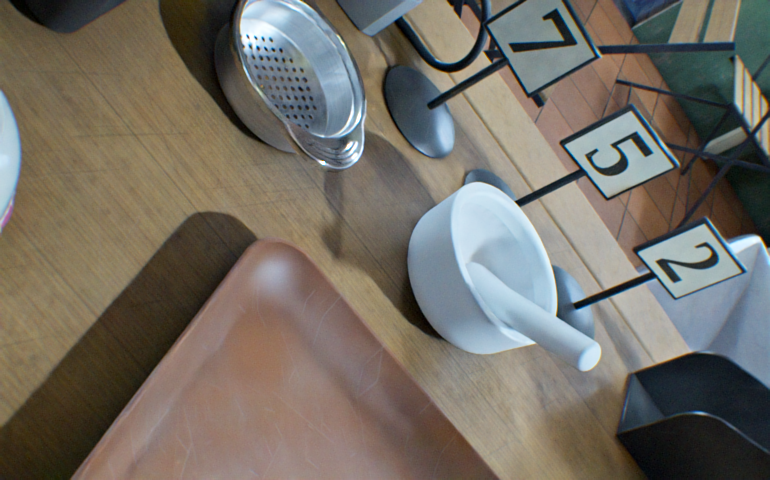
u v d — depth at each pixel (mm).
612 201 3166
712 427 638
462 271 512
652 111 3827
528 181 724
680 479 673
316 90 561
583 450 633
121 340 395
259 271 457
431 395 535
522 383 609
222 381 422
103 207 415
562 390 642
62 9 410
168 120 465
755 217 4278
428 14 708
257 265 454
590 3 3781
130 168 435
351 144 520
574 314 675
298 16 545
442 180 632
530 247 588
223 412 415
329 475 447
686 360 698
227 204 473
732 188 4245
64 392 365
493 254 597
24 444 344
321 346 476
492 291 538
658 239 620
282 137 504
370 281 534
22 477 338
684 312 1421
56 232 391
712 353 687
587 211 781
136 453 373
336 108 555
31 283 373
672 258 627
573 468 615
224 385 422
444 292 521
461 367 566
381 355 487
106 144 430
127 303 405
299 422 447
